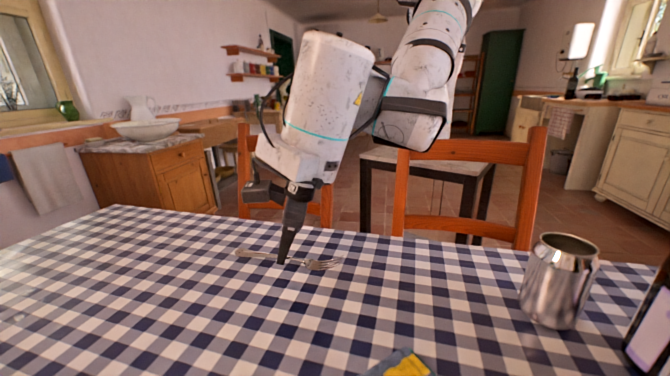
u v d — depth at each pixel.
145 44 2.230
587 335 0.332
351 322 0.365
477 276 0.441
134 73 2.146
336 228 2.153
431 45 0.428
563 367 0.297
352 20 5.638
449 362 0.307
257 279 0.454
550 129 2.925
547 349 0.317
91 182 1.829
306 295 0.415
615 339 0.325
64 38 1.691
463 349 0.322
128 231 0.628
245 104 3.411
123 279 0.466
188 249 0.548
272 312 0.386
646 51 2.397
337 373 0.300
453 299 0.397
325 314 0.379
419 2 0.537
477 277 0.439
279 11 4.753
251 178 3.437
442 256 0.496
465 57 5.321
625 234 1.918
